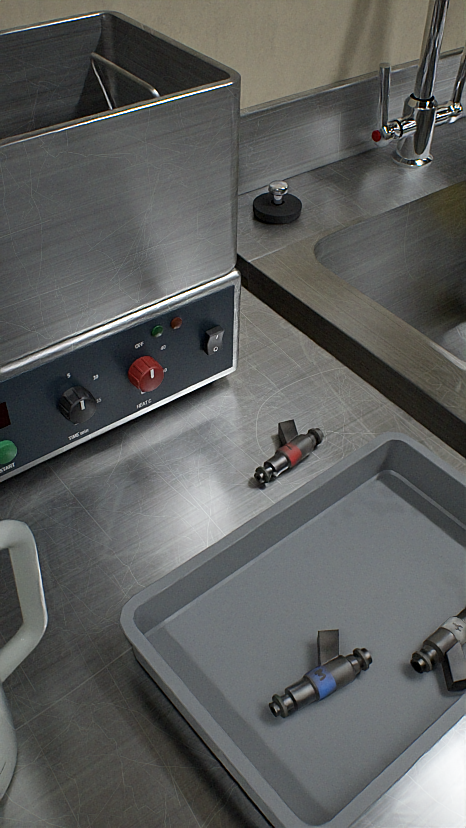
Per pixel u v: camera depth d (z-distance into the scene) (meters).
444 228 1.012
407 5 0.945
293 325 0.756
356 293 0.796
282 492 0.602
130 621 0.474
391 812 0.433
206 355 0.645
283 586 0.536
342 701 0.476
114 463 0.621
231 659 0.496
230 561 0.529
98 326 0.562
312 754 0.453
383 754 0.453
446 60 1.023
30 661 0.496
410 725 0.466
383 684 0.485
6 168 0.445
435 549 0.560
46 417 0.574
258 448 0.636
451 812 0.434
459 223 1.027
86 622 0.518
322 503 0.574
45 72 0.608
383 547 0.561
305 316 0.790
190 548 0.563
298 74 0.904
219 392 0.684
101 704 0.477
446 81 1.047
